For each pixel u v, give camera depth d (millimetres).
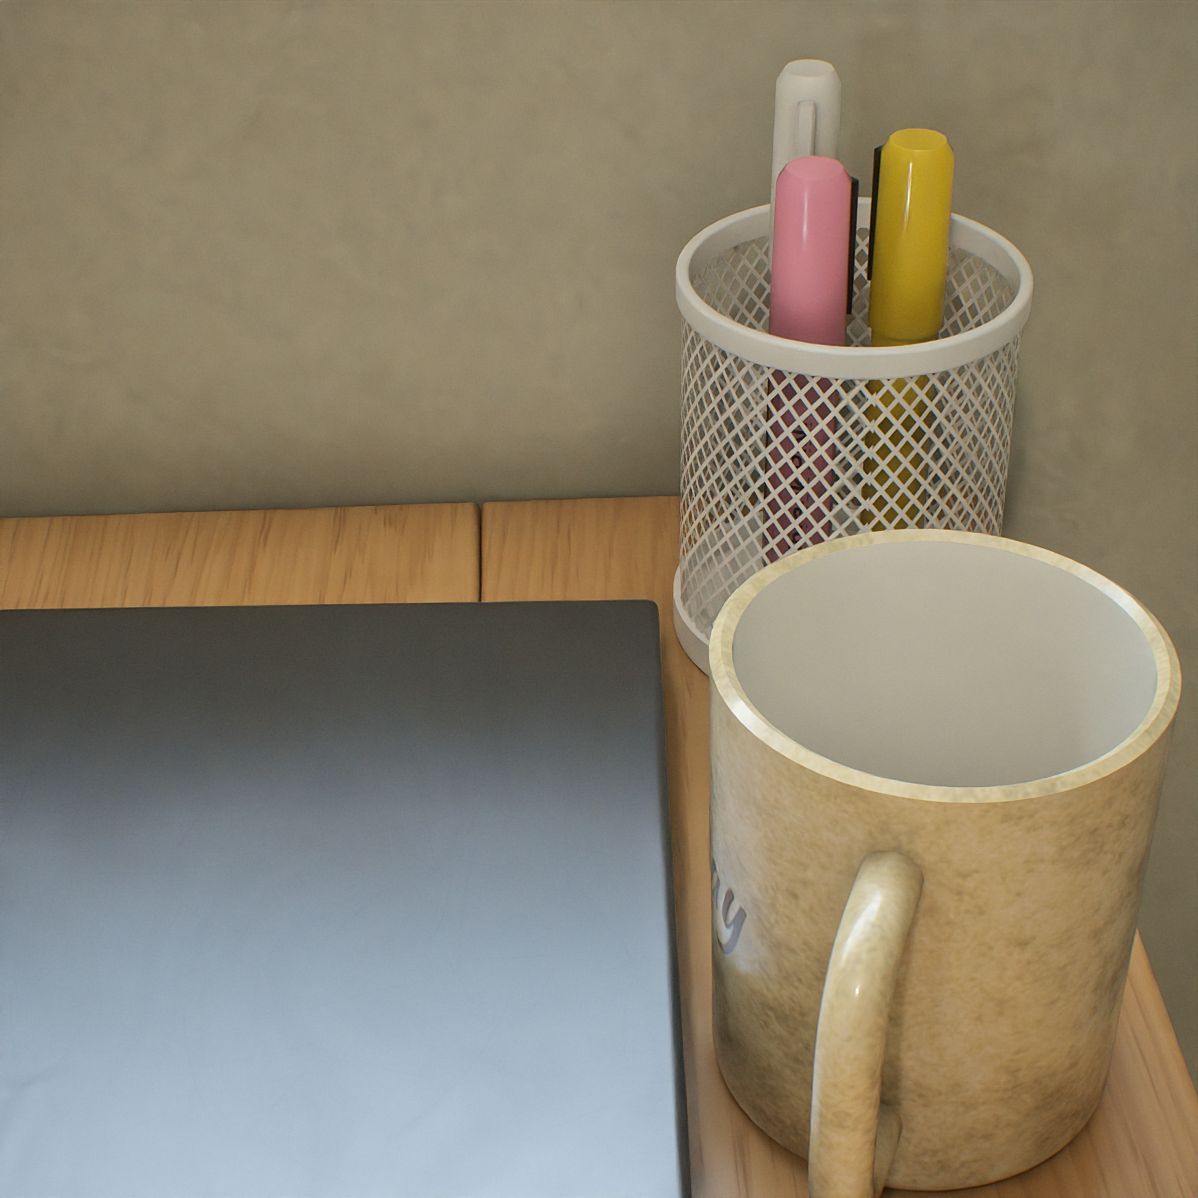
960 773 454
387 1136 399
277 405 609
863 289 565
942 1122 405
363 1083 409
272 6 549
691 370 551
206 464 619
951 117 572
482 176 576
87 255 583
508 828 468
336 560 601
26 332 594
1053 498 637
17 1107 405
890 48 562
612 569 596
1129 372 616
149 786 481
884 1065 399
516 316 598
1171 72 568
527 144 571
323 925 444
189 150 568
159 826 470
